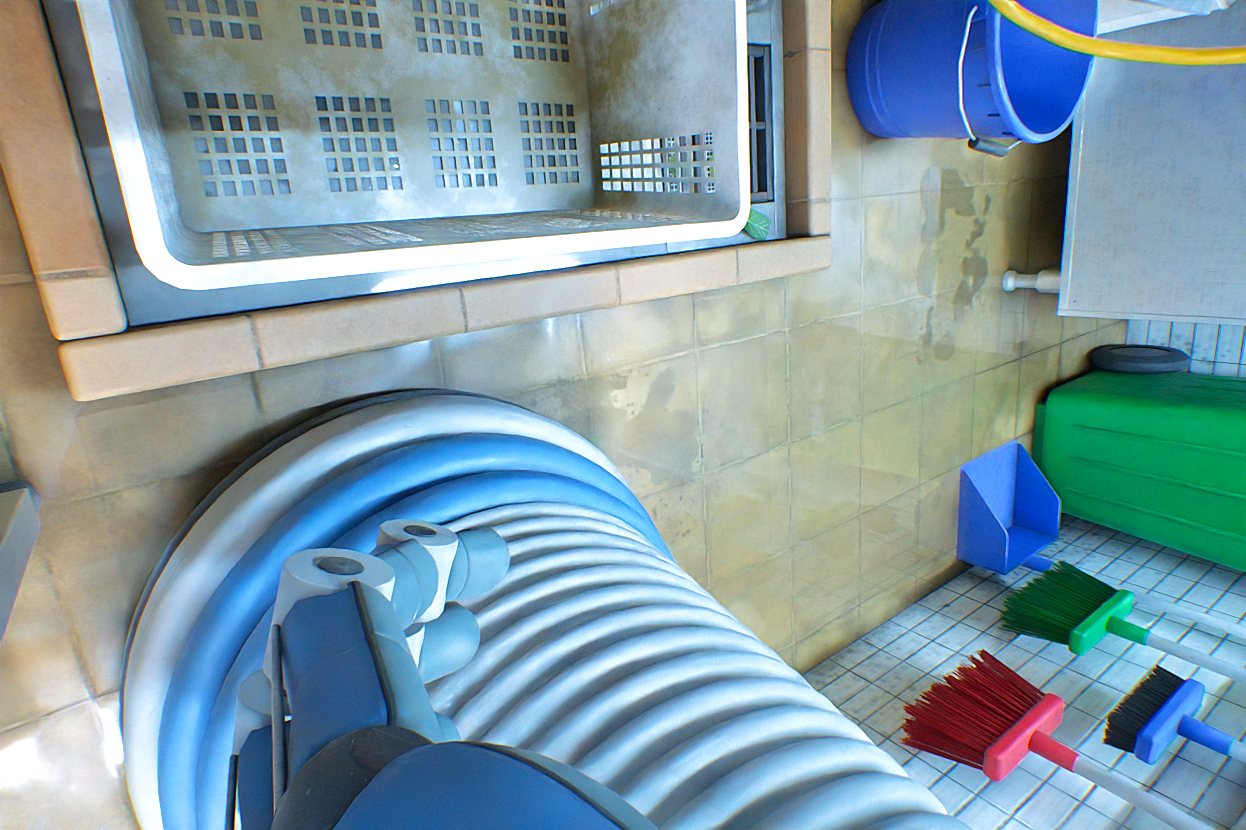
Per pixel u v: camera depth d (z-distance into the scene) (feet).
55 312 1.746
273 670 0.461
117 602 2.196
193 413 2.227
